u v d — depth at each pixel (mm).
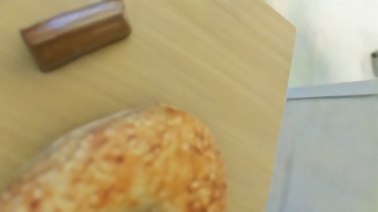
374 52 1661
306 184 453
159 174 70
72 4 104
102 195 60
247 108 132
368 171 375
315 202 416
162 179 69
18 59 85
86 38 89
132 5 120
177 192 71
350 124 453
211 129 115
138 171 67
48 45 80
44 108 84
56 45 82
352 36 1687
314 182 442
